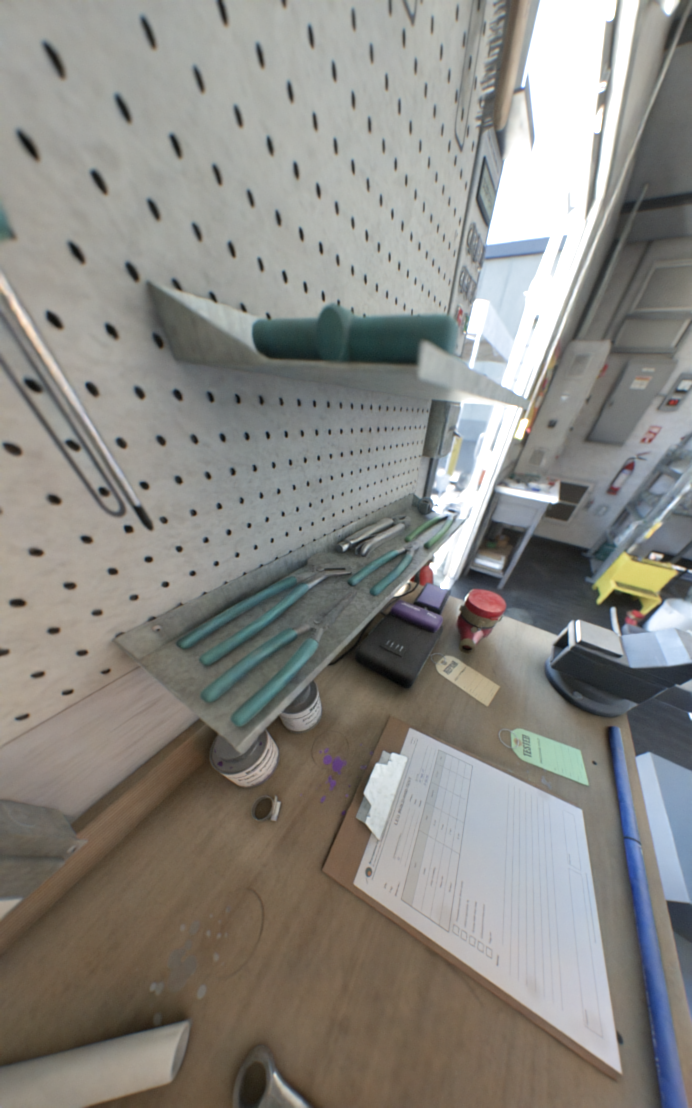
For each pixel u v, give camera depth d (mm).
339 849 303
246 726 185
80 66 105
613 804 364
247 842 304
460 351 501
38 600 158
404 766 376
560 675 511
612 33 613
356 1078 203
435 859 302
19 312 95
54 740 215
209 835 306
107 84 112
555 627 2089
